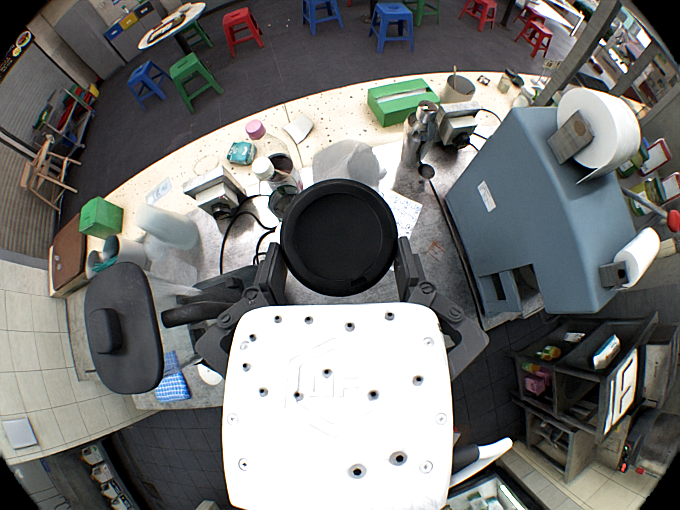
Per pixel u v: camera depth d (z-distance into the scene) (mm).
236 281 440
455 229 634
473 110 538
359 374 96
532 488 683
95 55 1684
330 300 625
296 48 1907
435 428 78
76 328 753
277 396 90
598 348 817
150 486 1256
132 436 1370
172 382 602
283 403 88
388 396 88
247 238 666
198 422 1390
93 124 2101
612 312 851
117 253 628
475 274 585
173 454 1339
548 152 256
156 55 2224
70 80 1610
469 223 545
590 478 425
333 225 174
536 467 829
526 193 321
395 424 80
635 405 395
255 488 63
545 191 276
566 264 268
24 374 379
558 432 867
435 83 749
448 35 1867
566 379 813
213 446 1352
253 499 60
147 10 1634
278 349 105
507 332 1373
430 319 112
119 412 961
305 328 112
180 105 1890
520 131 280
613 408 429
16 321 432
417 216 631
